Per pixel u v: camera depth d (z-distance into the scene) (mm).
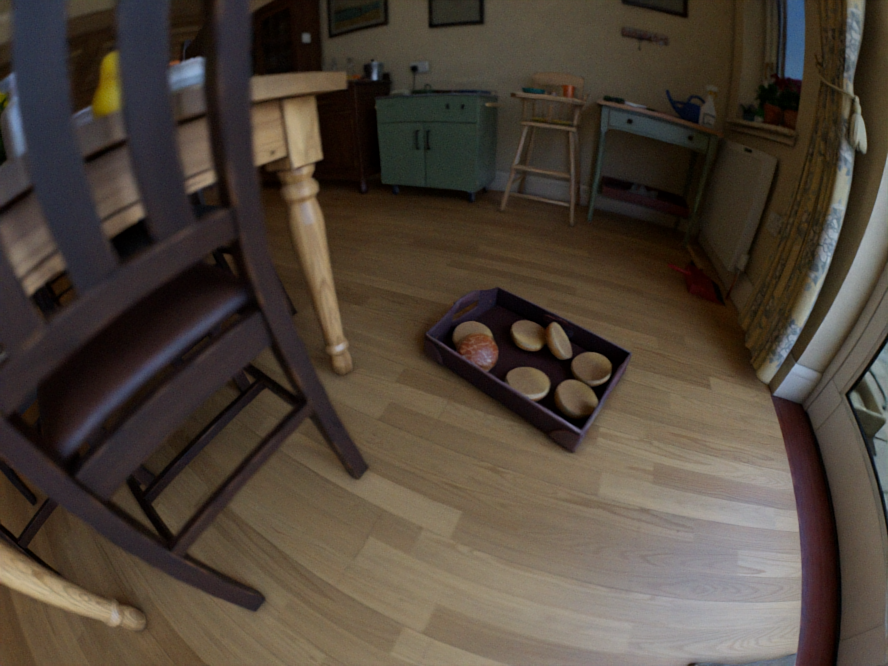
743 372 856
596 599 439
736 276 1132
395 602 463
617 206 2037
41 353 143
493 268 1386
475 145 1781
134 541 235
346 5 1761
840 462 420
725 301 1207
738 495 537
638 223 1934
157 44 136
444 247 1552
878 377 679
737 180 1090
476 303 1184
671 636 337
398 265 1418
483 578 500
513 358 945
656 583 436
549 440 739
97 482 210
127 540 226
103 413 241
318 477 668
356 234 1716
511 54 1697
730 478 579
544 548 538
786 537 400
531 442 738
